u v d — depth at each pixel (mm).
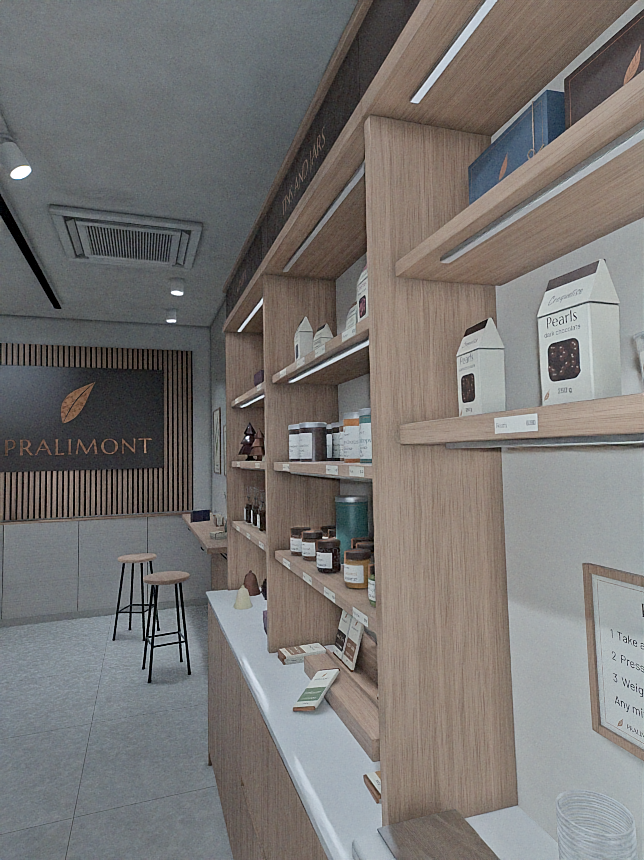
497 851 1001
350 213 1561
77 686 3884
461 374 1076
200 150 2616
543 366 781
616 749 895
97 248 3714
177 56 2016
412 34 918
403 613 1071
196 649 4544
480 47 943
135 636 4917
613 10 878
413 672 1070
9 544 5377
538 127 915
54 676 4076
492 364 1015
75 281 4495
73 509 5571
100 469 5640
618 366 721
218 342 5505
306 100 2267
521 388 1104
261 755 1621
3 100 2254
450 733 1087
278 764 1423
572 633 980
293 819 1285
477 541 1132
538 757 1067
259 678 1767
